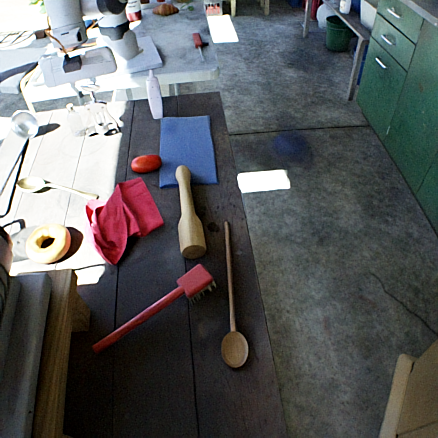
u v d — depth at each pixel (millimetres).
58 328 520
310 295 1515
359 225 1753
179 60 1324
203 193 863
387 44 1788
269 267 1611
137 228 774
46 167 944
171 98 1143
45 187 893
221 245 765
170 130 1021
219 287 699
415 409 999
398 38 1672
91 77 895
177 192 868
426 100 1540
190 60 1321
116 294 694
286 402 1233
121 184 880
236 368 596
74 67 813
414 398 1050
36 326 482
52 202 857
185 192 817
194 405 556
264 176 1989
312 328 1418
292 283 1555
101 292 695
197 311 668
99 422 536
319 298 1504
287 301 1500
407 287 1519
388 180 1956
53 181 906
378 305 1470
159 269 729
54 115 1112
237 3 3913
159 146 983
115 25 1201
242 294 689
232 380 583
